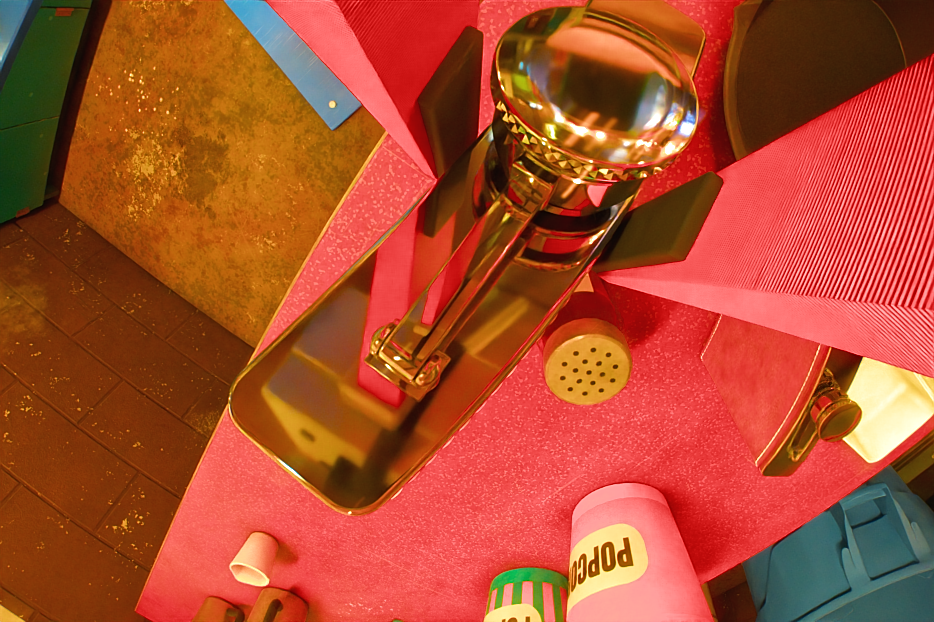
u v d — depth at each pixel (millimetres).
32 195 1153
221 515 478
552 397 344
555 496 398
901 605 951
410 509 426
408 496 416
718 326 292
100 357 1103
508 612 412
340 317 52
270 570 453
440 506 419
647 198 267
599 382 218
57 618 641
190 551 540
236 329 1494
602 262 66
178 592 627
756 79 221
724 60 223
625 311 304
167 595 645
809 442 192
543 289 54
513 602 421
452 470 392
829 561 833
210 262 1378
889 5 182
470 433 369
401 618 551
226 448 415
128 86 1119
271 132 1167
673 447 359
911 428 287
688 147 250
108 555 797
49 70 934
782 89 221
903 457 1435
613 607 278
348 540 466
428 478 401
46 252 1171
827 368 179
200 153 1208
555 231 57
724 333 282
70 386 987
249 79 1100
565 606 422
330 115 1122
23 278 1062
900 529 767
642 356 320
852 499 840
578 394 223
